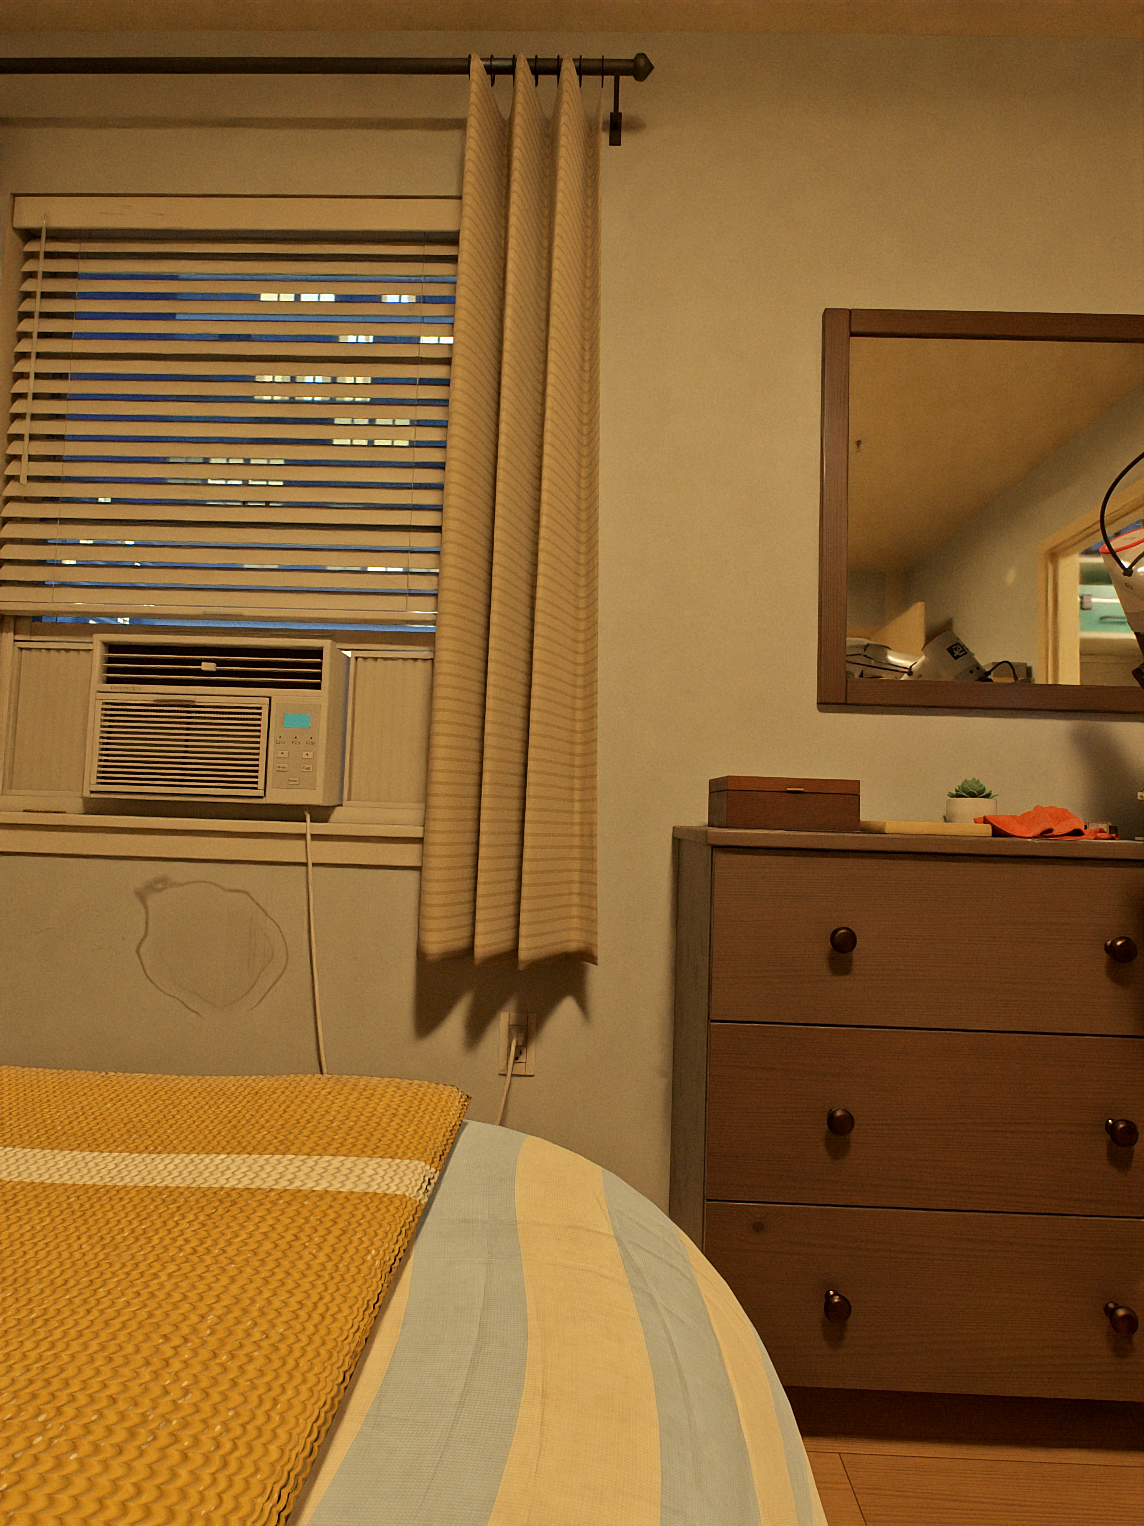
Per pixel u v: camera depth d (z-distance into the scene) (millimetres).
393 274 1687
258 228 1674
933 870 1080
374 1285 308
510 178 1496
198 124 1684
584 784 1488
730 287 1632
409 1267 342
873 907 1079
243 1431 231
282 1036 1562
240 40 1694
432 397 1668
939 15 1614
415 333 1680
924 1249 1050
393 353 1679
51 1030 1575
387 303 1704
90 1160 391
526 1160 436
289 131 1678
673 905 1559
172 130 1685
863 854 1084
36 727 1709
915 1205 1054
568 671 1485
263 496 1668
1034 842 1067
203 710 1573
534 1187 406
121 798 1576
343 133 1674
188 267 1706
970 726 1565
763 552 1597
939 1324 1044
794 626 1586
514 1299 320
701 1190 1095
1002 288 1618
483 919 1380
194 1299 291
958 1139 1058
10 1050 1574
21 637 1714
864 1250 1052
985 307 1616
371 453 1672
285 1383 252
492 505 1557
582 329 1559
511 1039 1512
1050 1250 1046
